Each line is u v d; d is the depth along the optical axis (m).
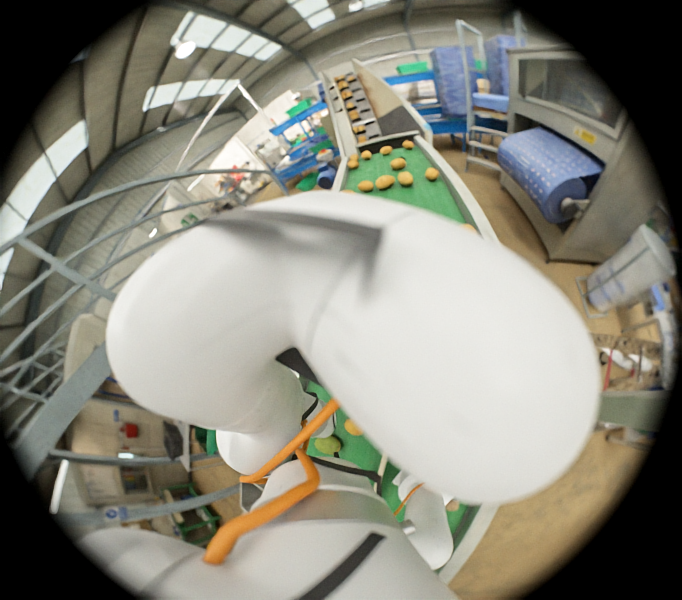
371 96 0.964
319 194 0.057
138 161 2.031
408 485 0.194
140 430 1.031
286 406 0.102
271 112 4.015
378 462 0.301
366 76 0.775
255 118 4.197
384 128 1.160
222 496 0.713
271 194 4.290
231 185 4.976
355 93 1.014
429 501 0.117
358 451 0.338
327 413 0.075
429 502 0.114
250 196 5.945
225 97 1.454
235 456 0.078
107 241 1.964
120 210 2.140
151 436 1.165
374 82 0.794
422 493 0.144
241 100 4.398
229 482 1.159
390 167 0.787
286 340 0.059
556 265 0.571
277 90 4.206
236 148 3.713
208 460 1.460
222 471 1.280
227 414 0.050
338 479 0.059
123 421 0.820
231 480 1.167
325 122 1.461
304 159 2.506
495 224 1.039
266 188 5.121
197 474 1.420
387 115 1.028
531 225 0.790
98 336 0.808
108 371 0.362
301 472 0.065
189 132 3.391
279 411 0.092
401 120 0.970
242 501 0.315
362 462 0.317
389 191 0.690
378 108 1.032
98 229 1.532
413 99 1.473
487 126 0.880
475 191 1.260
